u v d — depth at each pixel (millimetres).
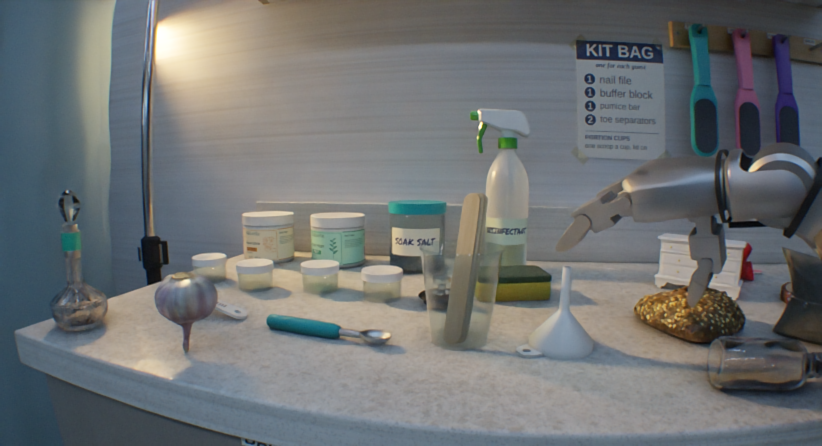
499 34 715
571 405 252
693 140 619
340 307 472
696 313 333
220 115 846
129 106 900
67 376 307
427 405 262
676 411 229
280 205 818
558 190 724
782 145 235
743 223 265
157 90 877
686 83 652
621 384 274
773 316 373
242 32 817
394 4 748
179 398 276
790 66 564
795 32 587
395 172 781
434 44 741
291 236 724
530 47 706
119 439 336
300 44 794
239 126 839
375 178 790
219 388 272
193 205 883
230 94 836
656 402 243
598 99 690
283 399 265
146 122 729
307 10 783
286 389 279
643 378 279
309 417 253
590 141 701
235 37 822
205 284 323
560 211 710
